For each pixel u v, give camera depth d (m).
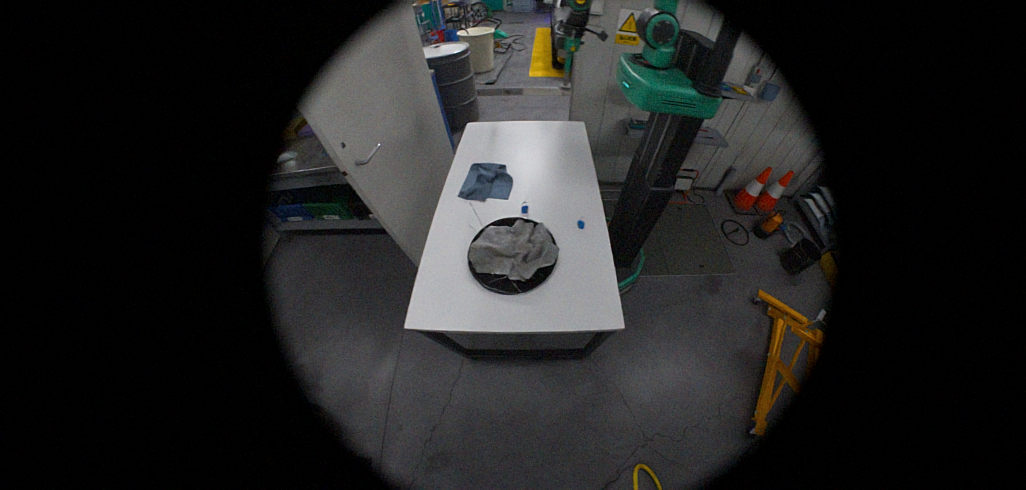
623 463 1.102
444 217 0.984
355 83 0.795
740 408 1.227
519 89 3.477
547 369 1.388
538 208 1.020
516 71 3.900
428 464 1.063
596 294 0.815
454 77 2.308
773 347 1.358
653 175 0.932
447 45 2.380
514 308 0.781
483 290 0.812
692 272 1.770
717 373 1.358
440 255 0.883
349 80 0.760
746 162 1.960
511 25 6.406
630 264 1.479
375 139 0.984
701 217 2.090
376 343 1.414
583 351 1.249
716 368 1.376
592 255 0.899
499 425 1.207
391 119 1.080
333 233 1.892
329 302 1.542
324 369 1.282
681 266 1.800
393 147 1.131
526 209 0.982
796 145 1.735
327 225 1.694
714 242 1.937
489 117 2.938
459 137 2.679
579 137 1.326
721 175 2.113
